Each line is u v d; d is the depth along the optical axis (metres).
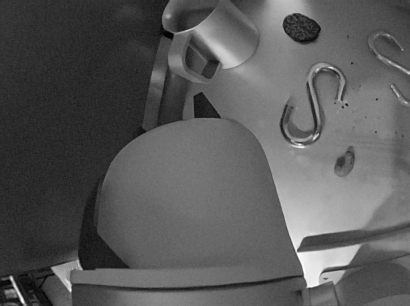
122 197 0.060
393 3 0.184
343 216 0.226
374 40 0.199
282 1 0.250
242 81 0.271
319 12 0.232
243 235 0.050
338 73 0.217
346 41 0.221
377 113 0.211
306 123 0.243
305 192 0.243
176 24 0.220
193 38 0.206
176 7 0.209
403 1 0.167
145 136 0.073
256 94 0.265
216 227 0.050
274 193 0.067
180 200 0.054
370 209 0.214
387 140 0.207
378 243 0.193
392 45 0.198
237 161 0.065
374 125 0.213
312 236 0.238
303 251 0.226
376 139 0.213
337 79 0.221
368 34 0.209
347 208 0.224
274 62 0.256
